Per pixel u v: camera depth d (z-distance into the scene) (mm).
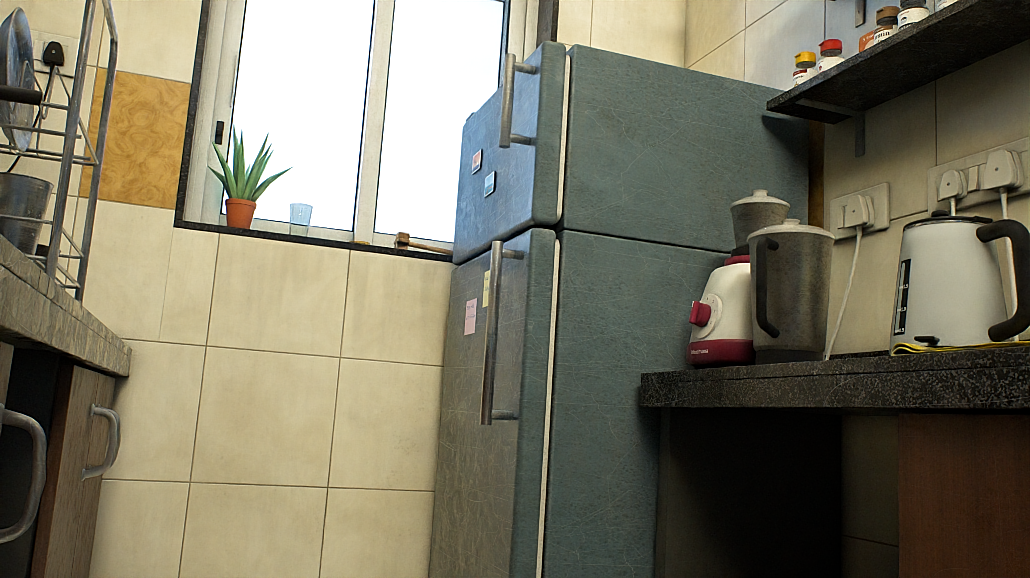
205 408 1924
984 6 1309
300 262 2035
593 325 1617
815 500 1659
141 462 1867
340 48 2298
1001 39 1409
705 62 2363
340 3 2313
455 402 1941
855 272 1721
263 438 1958
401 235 2165
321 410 2010
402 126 2357
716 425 1605
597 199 1653
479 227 1919
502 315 1702
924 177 1580
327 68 2279
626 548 1583
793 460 1653
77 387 1284
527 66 1678
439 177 2375
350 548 1993
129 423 1868
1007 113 1427
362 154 2250
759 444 1632
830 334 1769
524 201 1656
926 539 979
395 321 2095
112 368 1503
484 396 1566
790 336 1313
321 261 2053
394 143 2343
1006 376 877
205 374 1933
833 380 1115
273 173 2197
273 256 2016
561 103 1654
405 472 2058
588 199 1646
